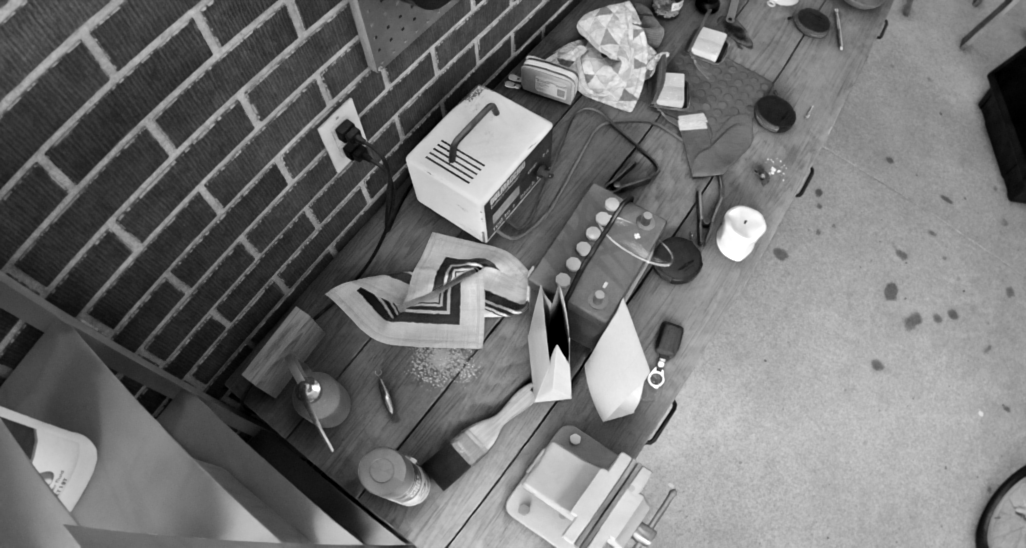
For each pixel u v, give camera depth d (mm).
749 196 1167
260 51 706
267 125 791
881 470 1753
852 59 1324
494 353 1045
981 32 2389
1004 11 2232
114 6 510
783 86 1286
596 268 937
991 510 1626
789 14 1385
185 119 665
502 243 1132
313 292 1097
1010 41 2568
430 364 1038
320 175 954
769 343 1947
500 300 1082
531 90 1266
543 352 835
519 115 1069
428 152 1039
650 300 1080
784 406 1856
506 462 967
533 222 1149
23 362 607
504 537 917
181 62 615
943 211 2147
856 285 2025
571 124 1243
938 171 2226
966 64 2485
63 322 629
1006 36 2583
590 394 1012
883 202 2166
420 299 1087
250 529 538
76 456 527
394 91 998
